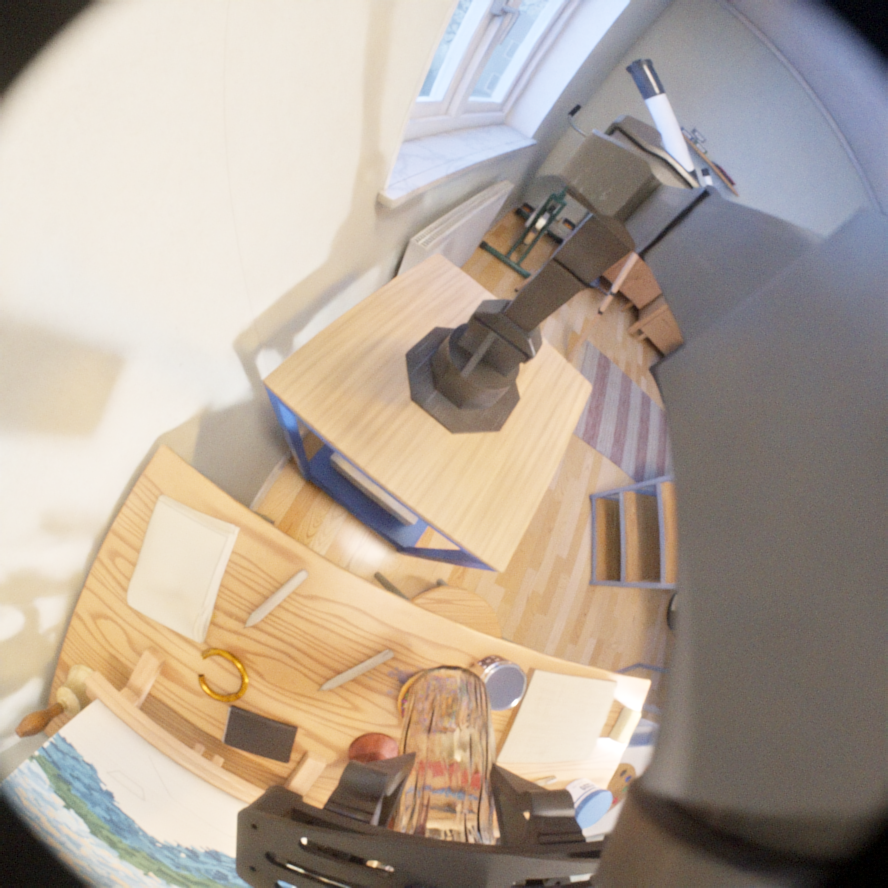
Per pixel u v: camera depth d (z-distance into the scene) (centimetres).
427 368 49.3
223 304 32.6
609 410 184.7
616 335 219.8
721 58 54.3
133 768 9.8
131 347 21.1
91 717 10.4
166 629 25.5
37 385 10.9
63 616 17.5
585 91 102.3
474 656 41.1
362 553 106.4
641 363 223.7
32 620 11.6
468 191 95.5
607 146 7.4
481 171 89.2
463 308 57.8
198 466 47.6
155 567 26.7
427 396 47.8
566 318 197.3
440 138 67.1
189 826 8.6
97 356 17.0
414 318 52.5
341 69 17.8
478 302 60.0
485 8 30.0
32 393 10.6
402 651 37.6
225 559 32.1
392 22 14.9
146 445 30.4
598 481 162.9
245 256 30.6
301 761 25.9
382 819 7.9
